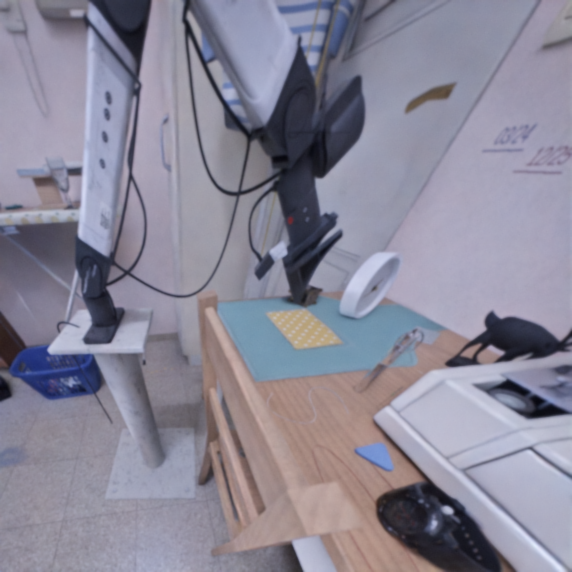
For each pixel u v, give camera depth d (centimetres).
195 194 88.9
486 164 31.7
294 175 31.2
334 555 17.2
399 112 48.6
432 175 37.8
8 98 88.2
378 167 54.3
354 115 27.4
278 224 95.5
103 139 26.3
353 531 17.3
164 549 85.7
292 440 23.2
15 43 77.8
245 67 23.7
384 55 50.0
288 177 31.6
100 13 20.1
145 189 114.6
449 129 34.3
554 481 12.8
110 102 24.3
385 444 22.6
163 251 138.3
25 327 167.1
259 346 35.6
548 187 27.1
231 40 22.4
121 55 21.8
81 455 115.7
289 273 39.5
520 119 28.5
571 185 25.6
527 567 14.2
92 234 33.0
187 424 127.9
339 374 30.4
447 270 37.4
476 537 15.2
